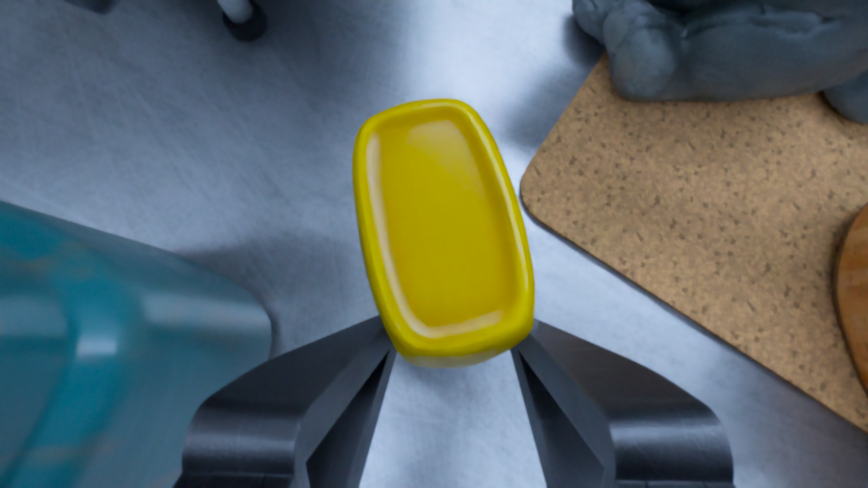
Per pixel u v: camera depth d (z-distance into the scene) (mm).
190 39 282
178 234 245
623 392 74
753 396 217
